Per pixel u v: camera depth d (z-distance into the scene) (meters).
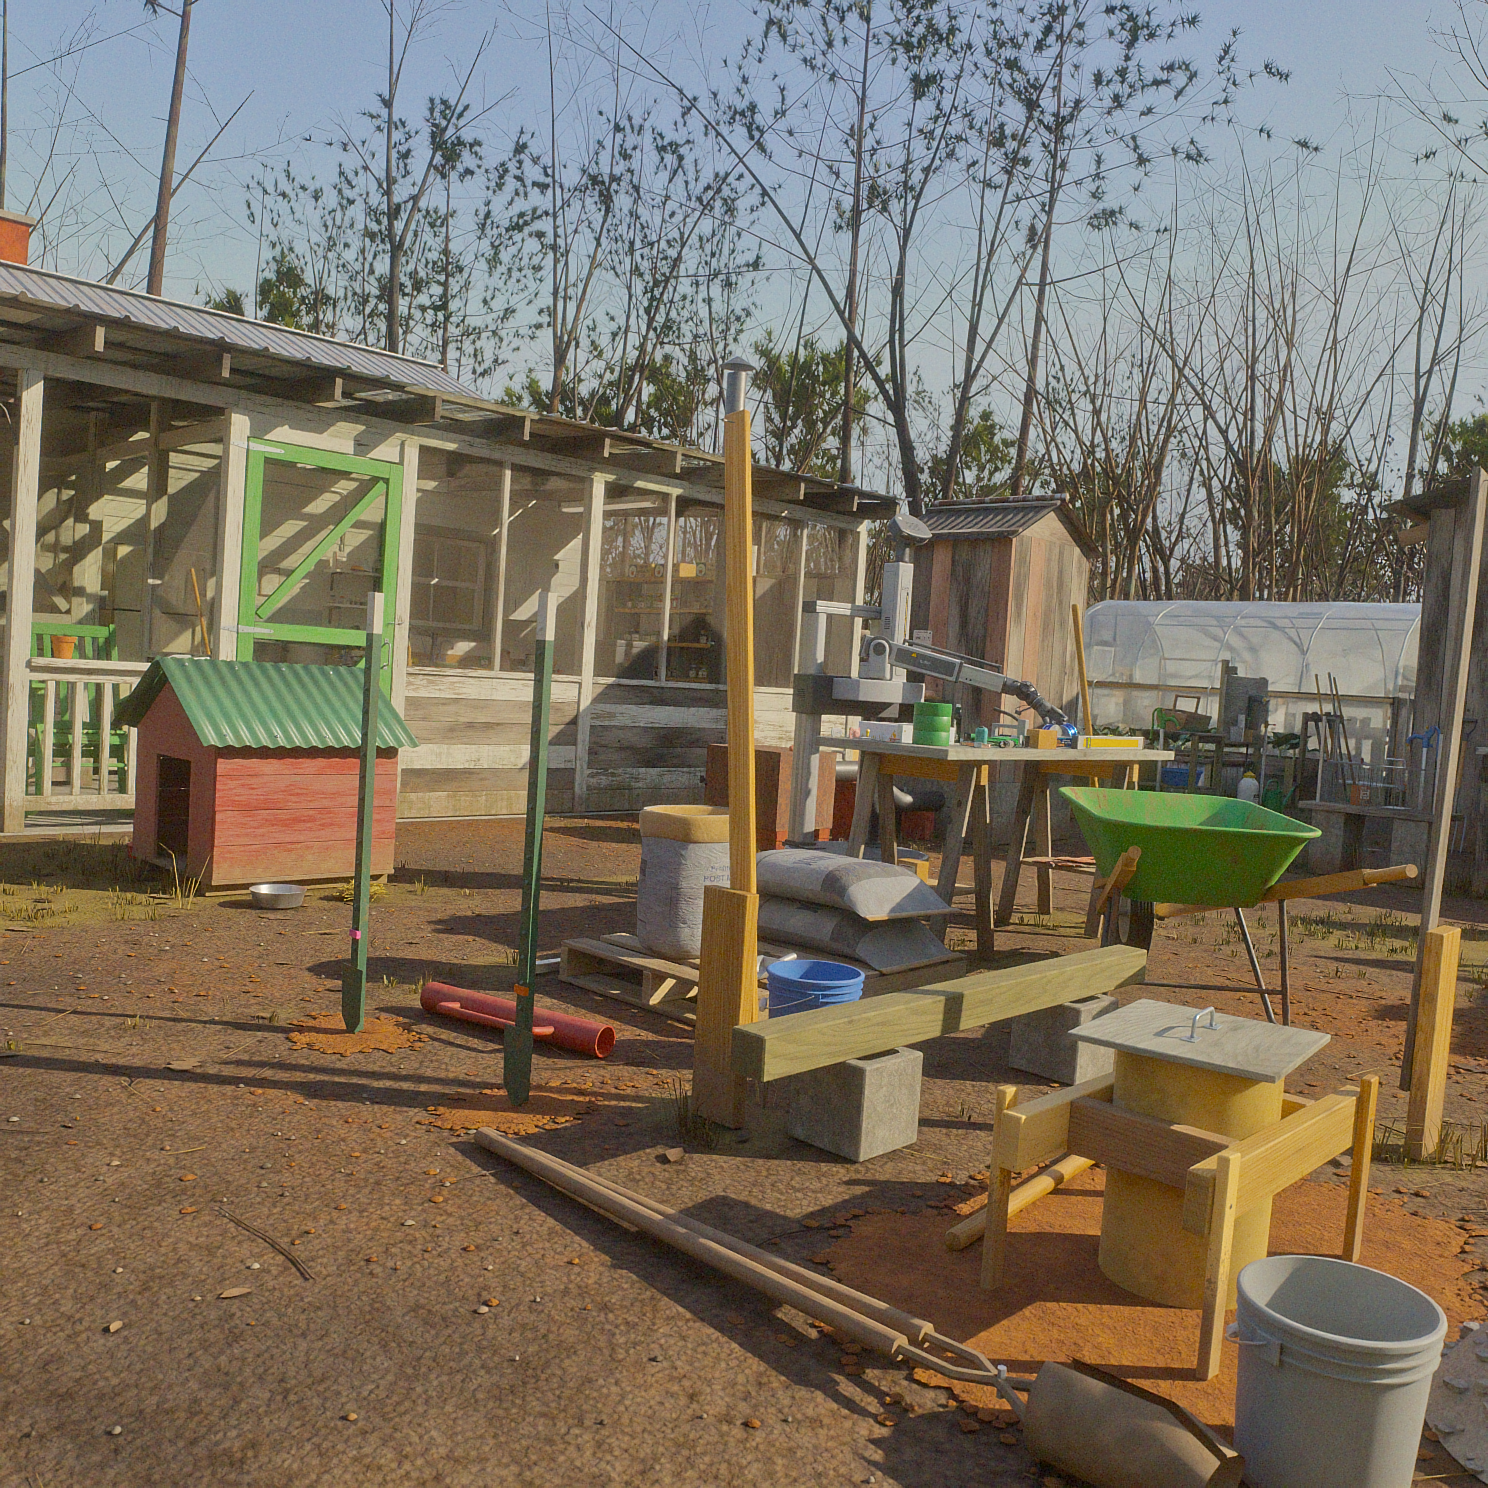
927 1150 2.675
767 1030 2.465
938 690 8.542
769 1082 3.077
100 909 4.512
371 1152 2.460
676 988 3.729
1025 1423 1.547
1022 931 5.282
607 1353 1.782
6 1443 1.461
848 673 10.444
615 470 8.565
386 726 5.369
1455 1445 1.632
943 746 4.464
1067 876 7.054
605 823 8.135
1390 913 6.225
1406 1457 1.476
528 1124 2.660
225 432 6.714
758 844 7.330
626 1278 2.015
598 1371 1.733
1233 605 16.928
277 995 3.550
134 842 5.364
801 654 10.876
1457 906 6.746
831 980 3.332
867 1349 1.845
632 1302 1.937
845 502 9.885
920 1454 1.585
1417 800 10.007
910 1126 2.687
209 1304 1.831
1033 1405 1.546
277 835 5.010
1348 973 4.801
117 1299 1.822
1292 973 4.736
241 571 6.778
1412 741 10.040
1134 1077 2.070
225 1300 1.847
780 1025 2.507
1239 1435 1.570
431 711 7.696
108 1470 1.431
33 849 5.678
